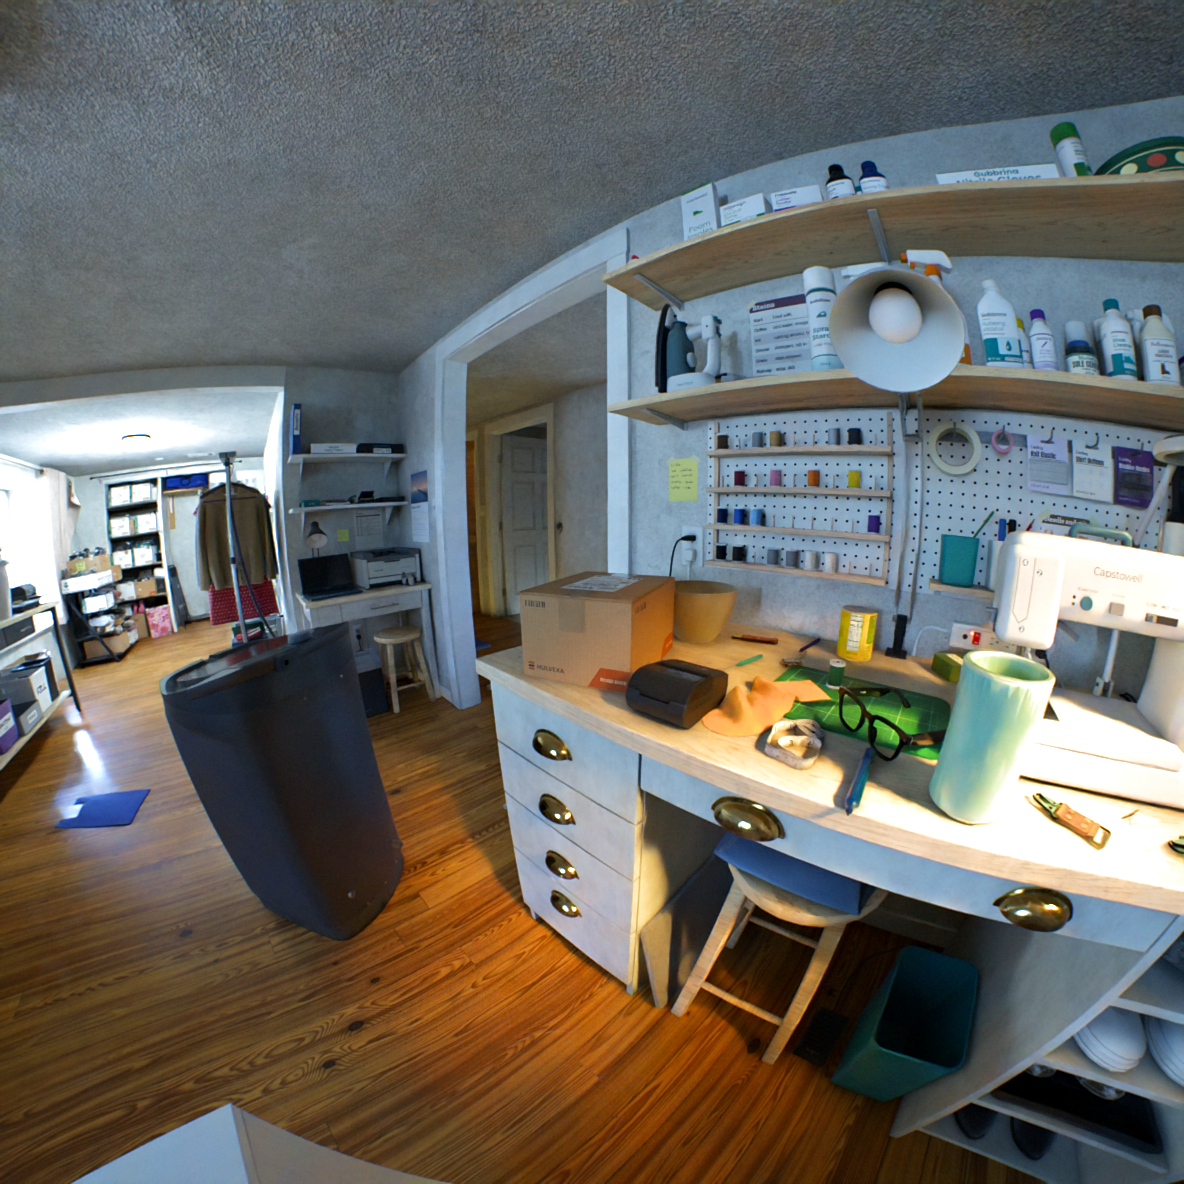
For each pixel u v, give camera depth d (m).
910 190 0.375
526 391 3.109
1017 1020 0.216
